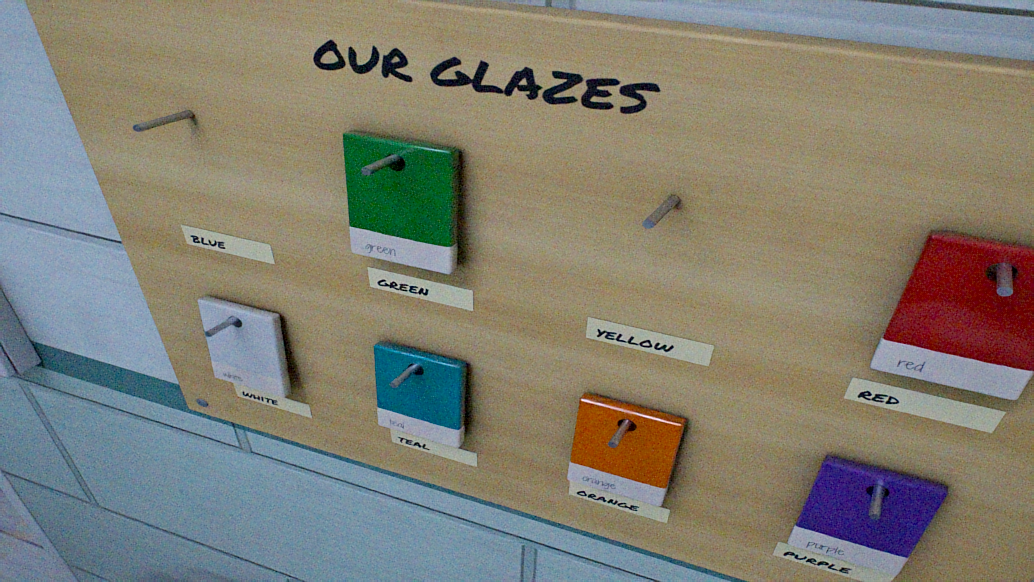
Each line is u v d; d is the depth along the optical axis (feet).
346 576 2.141
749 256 0.970
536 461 1.404
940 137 0.798
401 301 1.261
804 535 1.202
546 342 1.199
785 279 0.972
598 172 0.972
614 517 1.427
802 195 0.893
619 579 1.646
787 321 1.012
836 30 0.814
